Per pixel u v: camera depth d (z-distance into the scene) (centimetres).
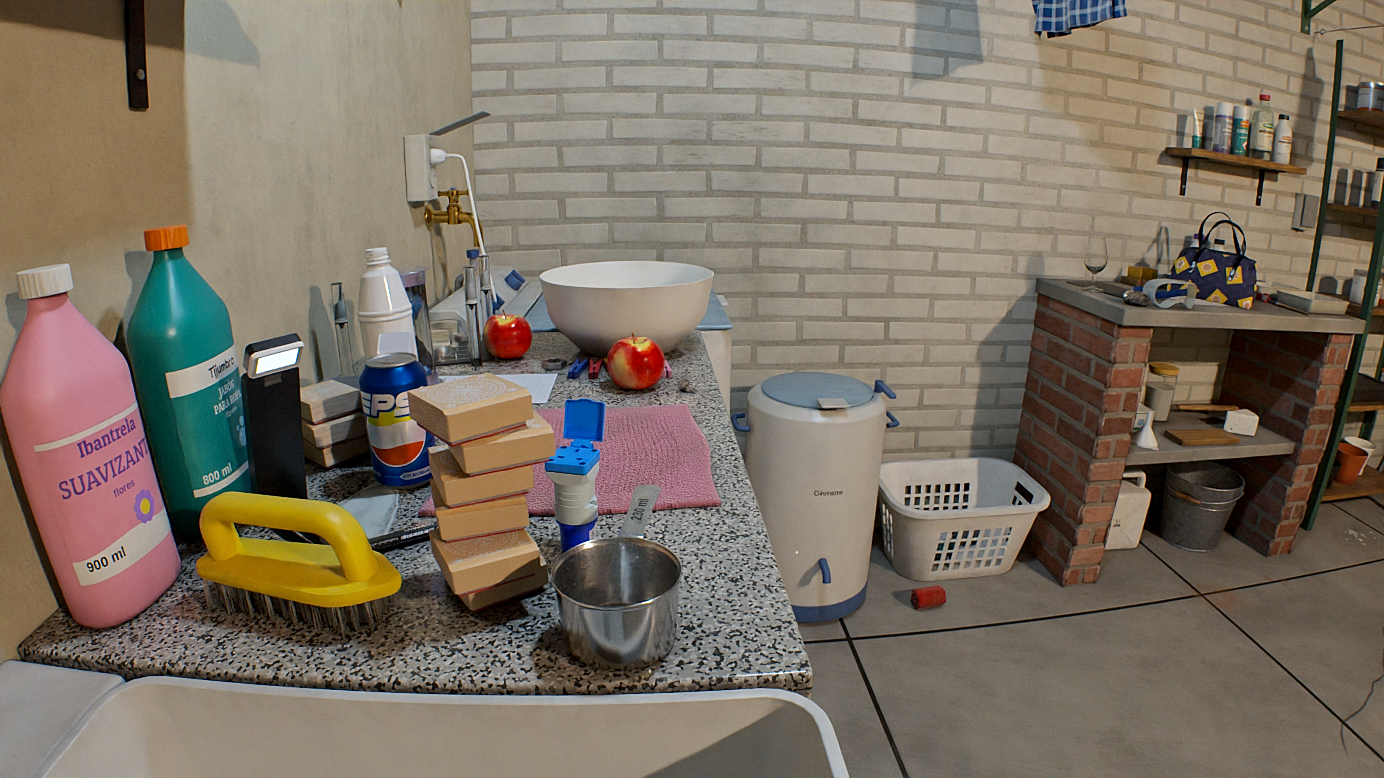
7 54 34.5
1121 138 192.3
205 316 50.4
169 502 50.7
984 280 204.0
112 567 39.4
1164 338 216.0
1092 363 179.7
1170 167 196.4
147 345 46.2
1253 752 125.0
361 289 78.2
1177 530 210.5
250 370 48.5
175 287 48.1
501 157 180.8
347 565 42.0
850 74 181.3
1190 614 176.0
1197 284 182.2
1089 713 143.7
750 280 198.2
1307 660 150.8
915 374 212.0
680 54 176.0
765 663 41.8
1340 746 121.2
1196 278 182.1
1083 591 190.9
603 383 94.7
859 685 157.9
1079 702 147.5
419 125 133.4
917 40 179.2
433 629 43.8
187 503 50.8
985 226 198.6
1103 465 180.4
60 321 36.3
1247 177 199.3
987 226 198.6
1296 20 181.8
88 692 33.8
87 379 37.4
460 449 42.5
